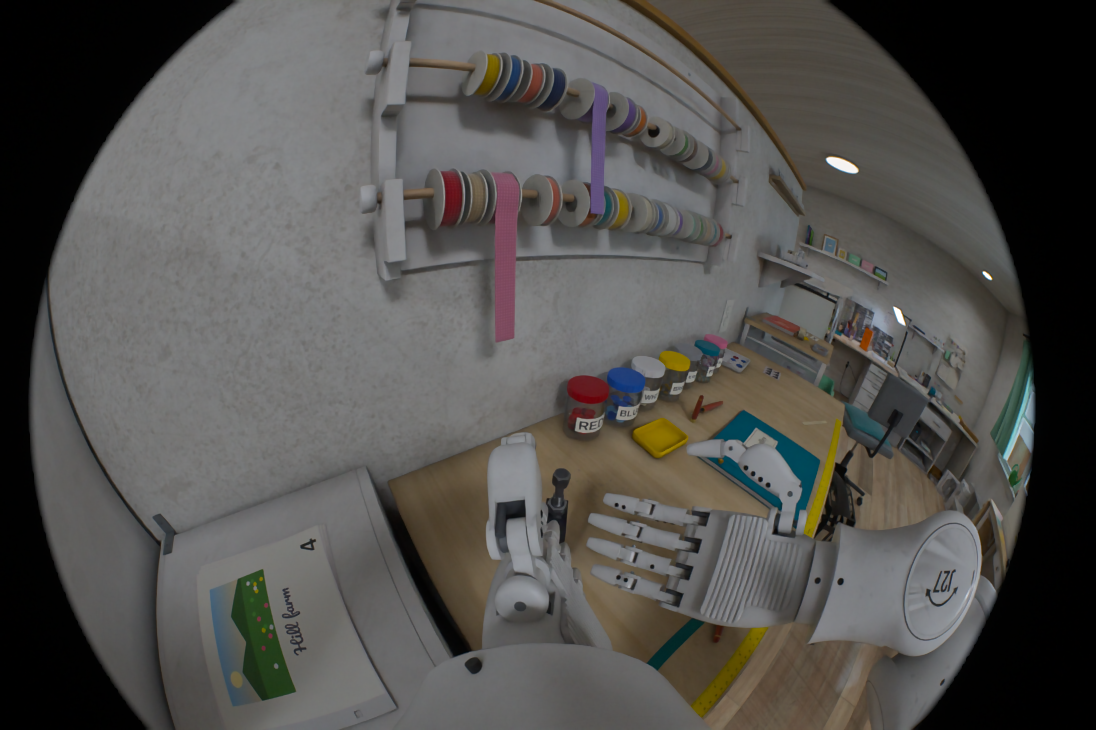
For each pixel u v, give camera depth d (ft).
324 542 0.913
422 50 0.502
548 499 0.994
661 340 2.250
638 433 1.774
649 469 1.551
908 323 5.213
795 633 2.574
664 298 2.011
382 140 0.589
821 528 2.727
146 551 0.491
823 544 0.382
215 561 0.693
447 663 0.204
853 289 7.132
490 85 0.584
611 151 1.130
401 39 0.382
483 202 0.786
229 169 0.424
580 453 1.644
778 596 0.394
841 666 1.733
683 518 0.672
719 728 1.774
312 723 0.374
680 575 0.601
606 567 0.722
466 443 1.613
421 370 1.257
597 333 1.781
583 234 1.314
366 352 1.074
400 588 0.831
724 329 2.937
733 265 2.454
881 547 0.240
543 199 0.910
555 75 0.611
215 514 0.867
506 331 1.077
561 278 1.433
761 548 0.476
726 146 1.443
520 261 1.262
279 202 0.611
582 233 1.308
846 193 5.231
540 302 1.437
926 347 4.619
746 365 2.667
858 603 0.223
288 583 0.740
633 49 0.786
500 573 0.389
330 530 0.966
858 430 3.877
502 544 0.319
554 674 0.168
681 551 0.630
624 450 1.671
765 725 1.557
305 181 0.628
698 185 1.569
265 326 0.782
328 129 0.564
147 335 0.447
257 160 0.476
